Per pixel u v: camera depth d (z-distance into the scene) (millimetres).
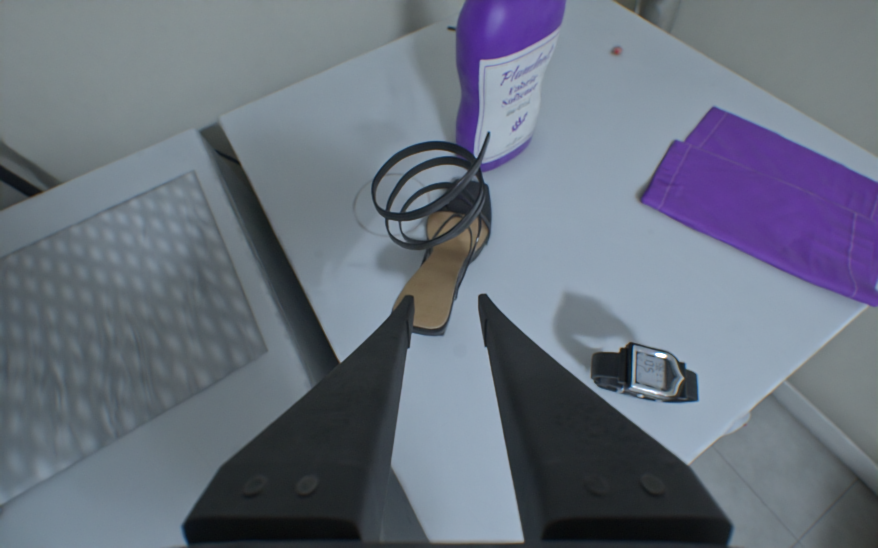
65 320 384
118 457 321
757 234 382
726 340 339
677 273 372
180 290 393
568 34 565
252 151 486
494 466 302
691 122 466
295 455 79
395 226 418
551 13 301
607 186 427
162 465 316
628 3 958
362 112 509
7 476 311
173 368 354
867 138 700
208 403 338
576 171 440
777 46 745
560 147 459
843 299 350
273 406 334
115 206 453
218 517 67
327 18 649
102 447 325
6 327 384
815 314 345
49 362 364
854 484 1074
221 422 330
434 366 343
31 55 482
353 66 558
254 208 598
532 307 364
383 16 702
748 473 1101
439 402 328
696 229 389
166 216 441
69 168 607
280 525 67
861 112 689
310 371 370
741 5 760
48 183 607
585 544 57
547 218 411
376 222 422
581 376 331
